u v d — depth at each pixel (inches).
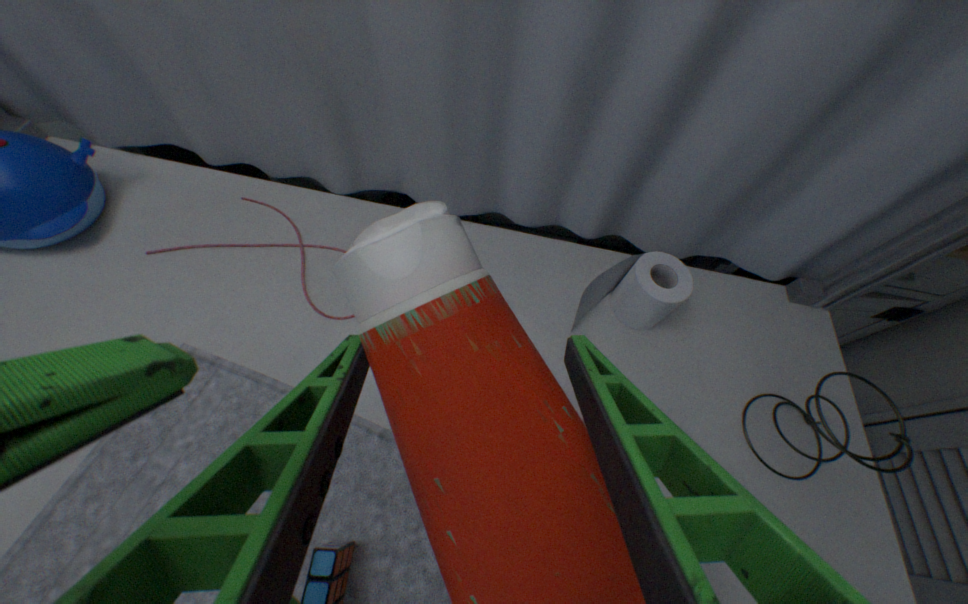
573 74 13.38
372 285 3.06
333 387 3.16
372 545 13.19
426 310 3.01
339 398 3.08
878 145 14.09
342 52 14.43
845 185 15.59
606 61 13.13
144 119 19.48
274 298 17.28
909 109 12.95
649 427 2.92
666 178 17.22
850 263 18.61
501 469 3.32
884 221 16.95
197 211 19.01
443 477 3.31
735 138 14.33
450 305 3.07
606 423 2.99
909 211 16.25
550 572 3.61
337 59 14.65
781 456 16.45
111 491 13.08
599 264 20.26
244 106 16.81
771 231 18.79
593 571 3.72
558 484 3.49
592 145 16.36
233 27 14.16
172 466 13.63
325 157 18.30
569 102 14.33
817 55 11.51
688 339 18.69
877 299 33.75
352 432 14.83
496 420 3.24
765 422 17.10
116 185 19.21
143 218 18.48
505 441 3.29
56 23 15.42
